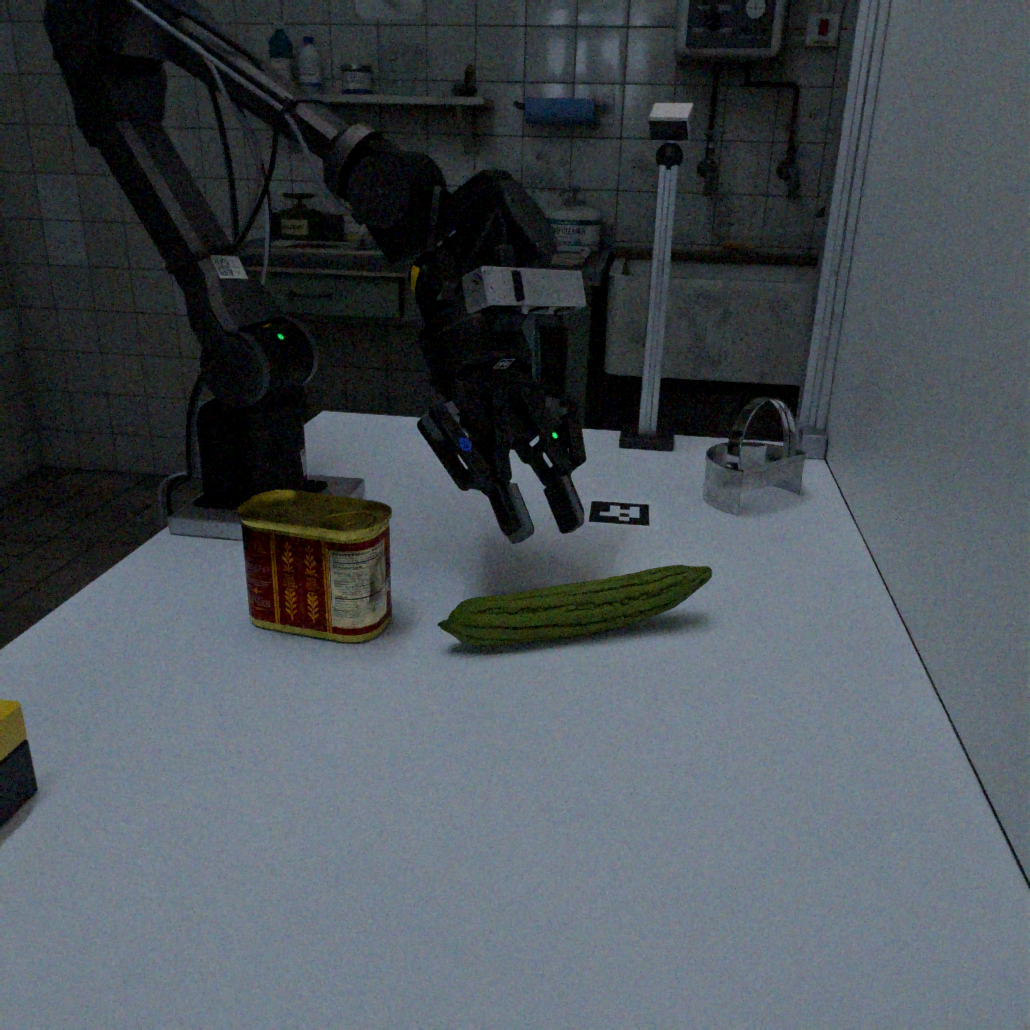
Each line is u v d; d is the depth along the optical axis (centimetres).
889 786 50.0
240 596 68.9
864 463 84.1
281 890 42.0
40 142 316.6
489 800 48.1
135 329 336.4
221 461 80.4
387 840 45.2
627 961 38.8
